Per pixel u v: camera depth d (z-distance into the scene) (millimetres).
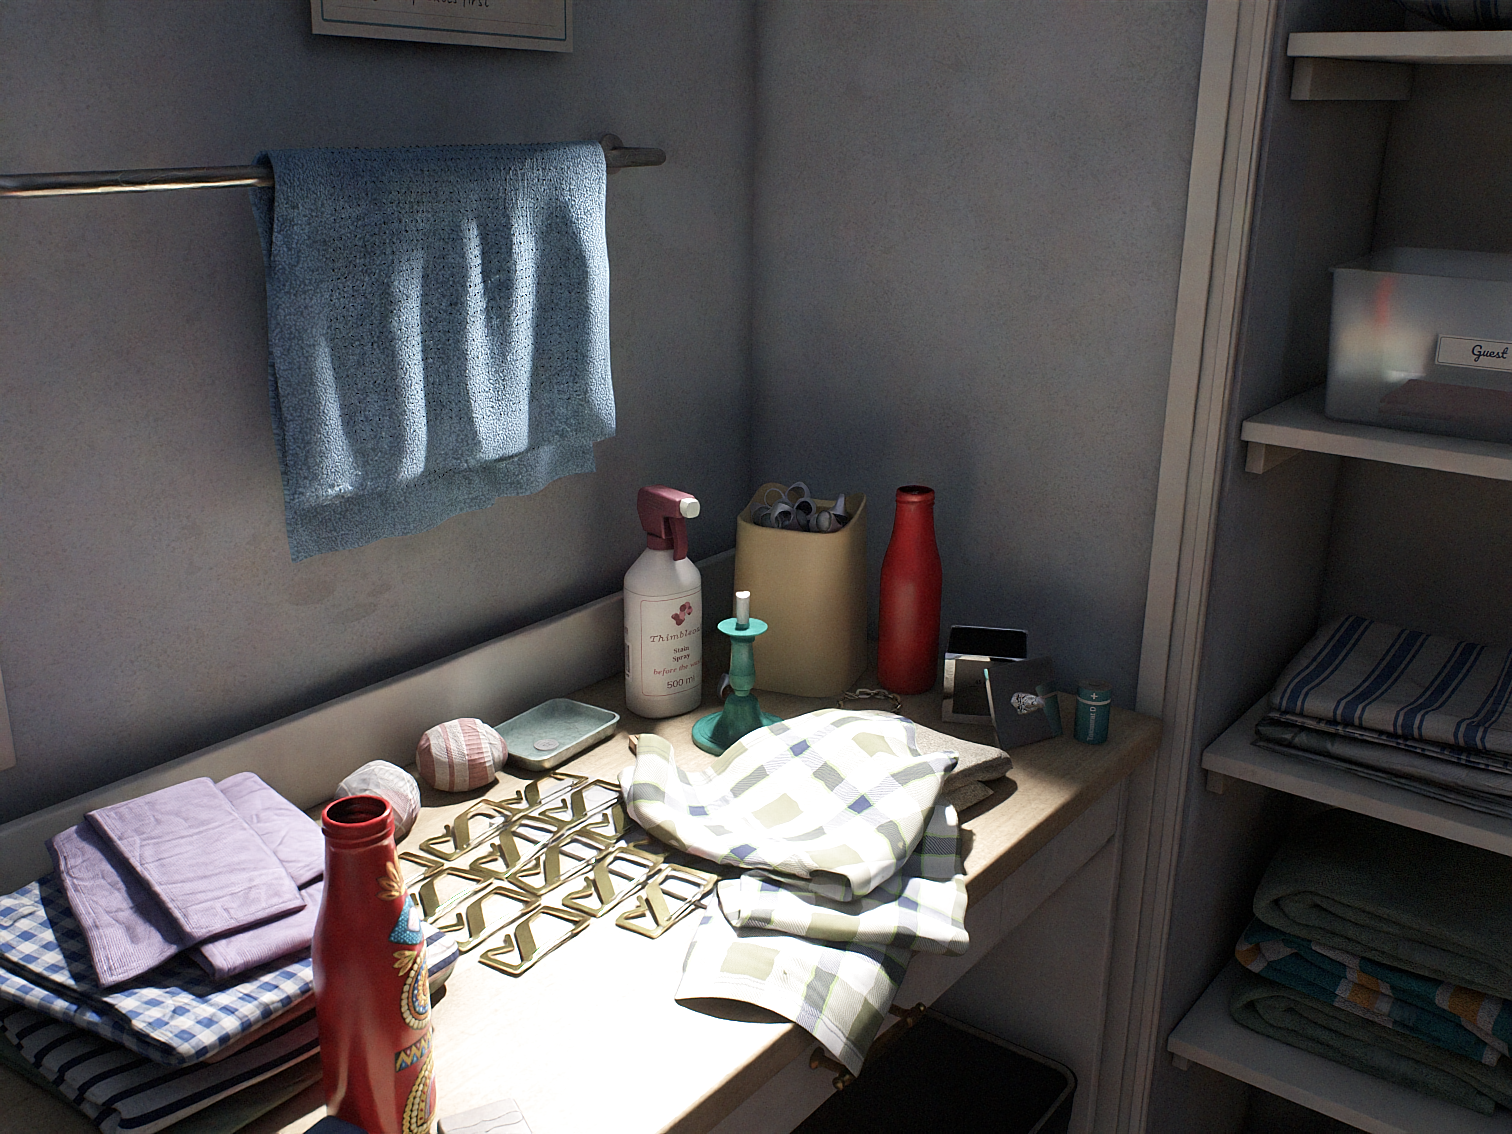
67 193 968
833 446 1732
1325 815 1765
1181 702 1522
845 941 1115
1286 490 1612
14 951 960
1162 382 1465
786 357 1741
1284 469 1590
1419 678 1589
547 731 1474
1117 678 1578
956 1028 1750
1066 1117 1642
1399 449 1354
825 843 1187
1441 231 1640
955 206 1556
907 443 1667
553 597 1576
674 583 1475
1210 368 1418
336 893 844
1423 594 1750
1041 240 1506
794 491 1638
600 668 1604
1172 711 1534
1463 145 1605
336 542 1232
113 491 1145
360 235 1145
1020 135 1491
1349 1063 1614
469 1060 984
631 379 1605
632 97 1517
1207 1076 1854
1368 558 1779
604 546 1626
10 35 1014
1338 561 1802
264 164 1086
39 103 1039
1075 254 1487
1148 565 1523
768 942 1089
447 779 1332
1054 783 1387
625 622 1504
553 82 1426
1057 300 1512
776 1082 1085
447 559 1441
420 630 1432
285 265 1100
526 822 1292
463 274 1229
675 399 1673
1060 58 1445
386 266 1161
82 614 1145
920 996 1257
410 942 863
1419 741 1463
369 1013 855
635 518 1659
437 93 1317
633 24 1497
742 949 1080
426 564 1421
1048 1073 1684
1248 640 1612
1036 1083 1698
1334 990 1601
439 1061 982
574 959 1099
